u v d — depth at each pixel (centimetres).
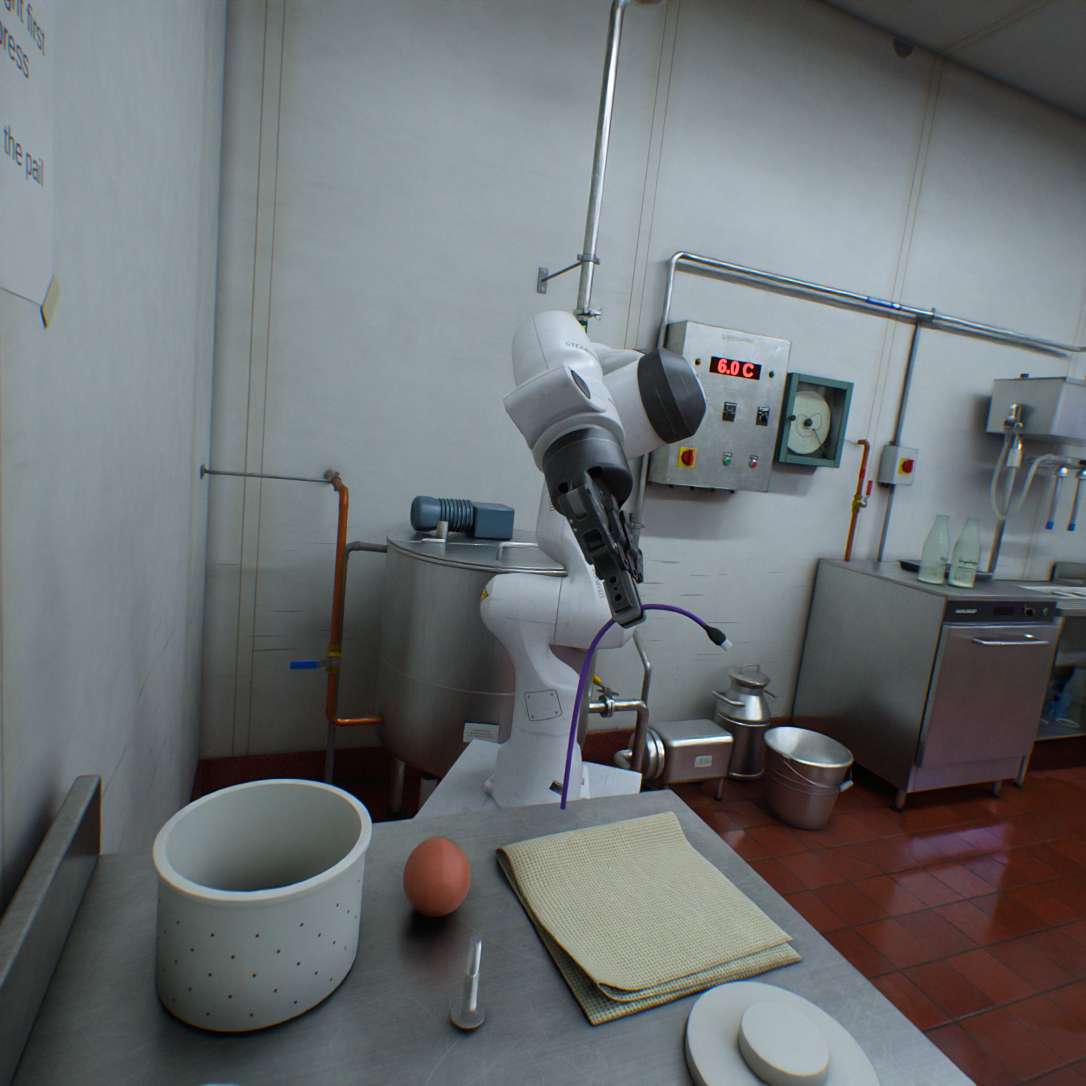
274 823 58.3
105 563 75.4
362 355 208.4
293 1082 42.9
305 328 201.2
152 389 99.2
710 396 237.5
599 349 91.9
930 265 286.1
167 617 126.7
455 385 220.7
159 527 112.0
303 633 216.5
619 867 67.2
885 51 259.2
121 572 84.1
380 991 50.5
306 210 195.8
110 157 68.9
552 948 56.4
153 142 90.7
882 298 279.7
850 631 272.3
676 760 233.0
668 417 68.6
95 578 71.3
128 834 97.7
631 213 232.7
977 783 282.5
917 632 244.5
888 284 279.5
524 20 208.8
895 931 185.6
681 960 56.0
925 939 183.7
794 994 52.8
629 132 227.4
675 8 225.8
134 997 47.7
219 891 44.4
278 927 45.4
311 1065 44.2
